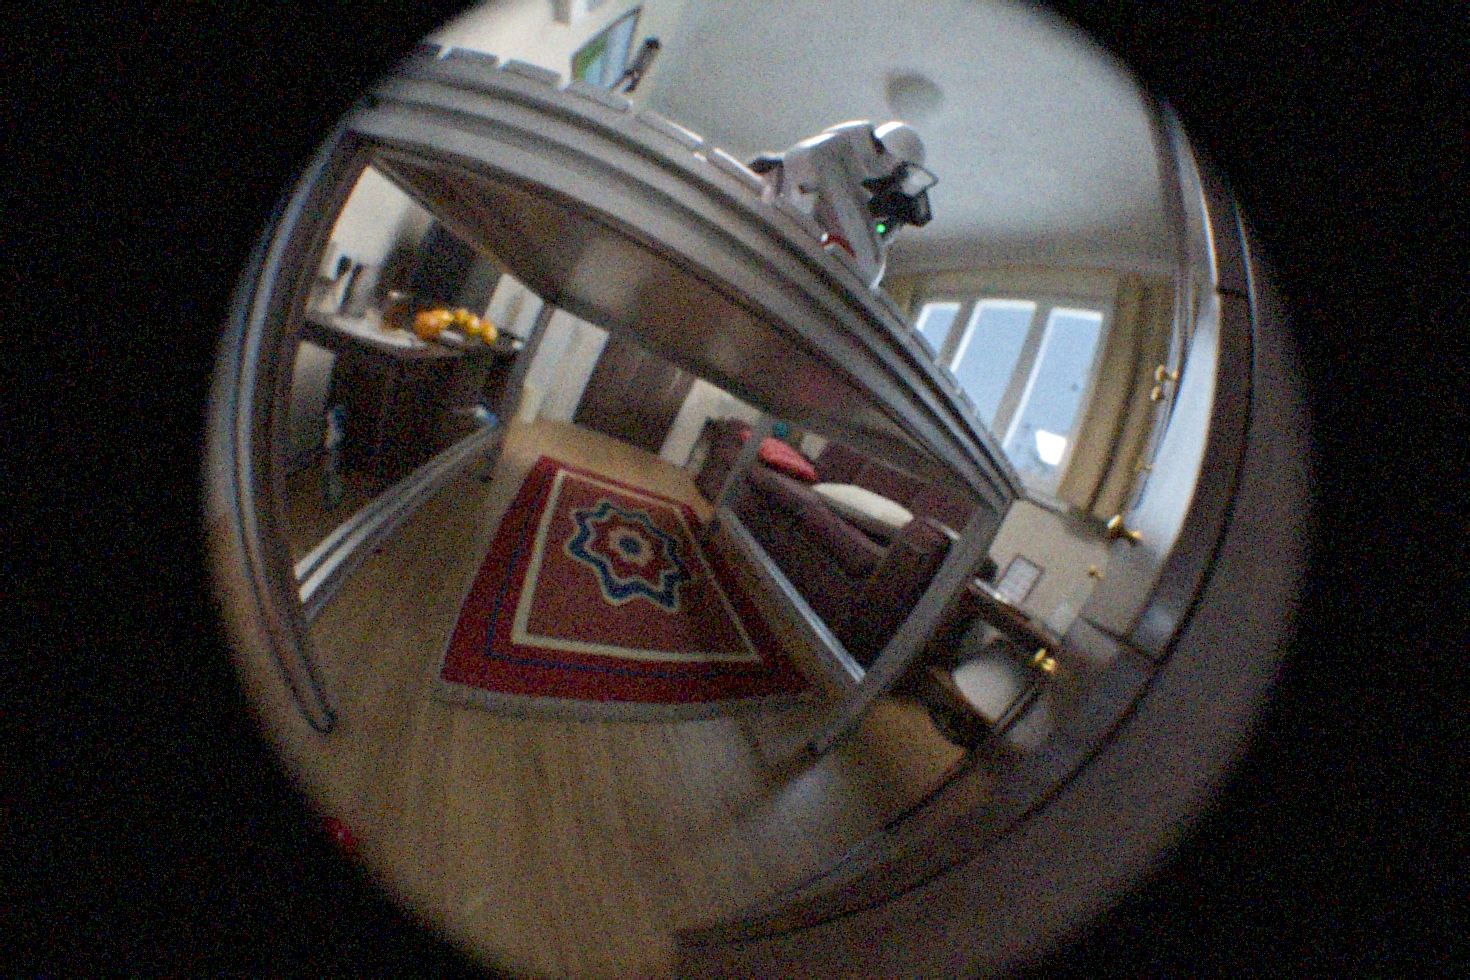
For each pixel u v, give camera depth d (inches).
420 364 16.15
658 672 24.94
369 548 10.35
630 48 23.11
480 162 3.52
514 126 3.42
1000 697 28.17
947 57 20.54
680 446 105.45
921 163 10.86
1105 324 41.73
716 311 15.97
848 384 11.15
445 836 5.42
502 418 34.98
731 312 15.06
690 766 17.75
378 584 14.19
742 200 6.11
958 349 74.12
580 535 38.39
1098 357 43.07
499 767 10.79
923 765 25.19
